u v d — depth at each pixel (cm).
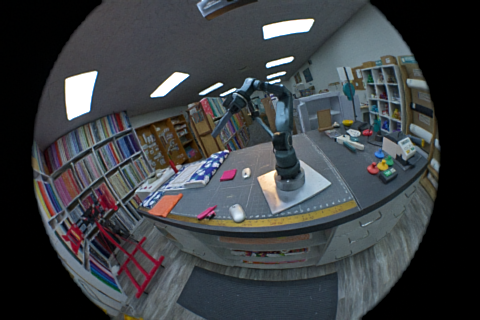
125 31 34.7
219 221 47.0
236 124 409.5
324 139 75.1
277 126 46.7
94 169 128.9
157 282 68.3
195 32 107.2
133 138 242.0
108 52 41.6
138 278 65.9
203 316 33.0
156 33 71.3
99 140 145.2
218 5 31.6
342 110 147.7
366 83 103.8
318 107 202.1
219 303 48.7
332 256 42.2
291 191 45.8
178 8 46.7
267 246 52.3
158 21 52.7
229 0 28.4
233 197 59.7
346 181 35.3
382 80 60.8
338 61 177.7
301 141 88.6
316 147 70.5
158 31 69.7
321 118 86.0
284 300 39.4
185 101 507.1
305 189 43.0
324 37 147.8
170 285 67.6
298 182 44.0
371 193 22.6
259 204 48.5
